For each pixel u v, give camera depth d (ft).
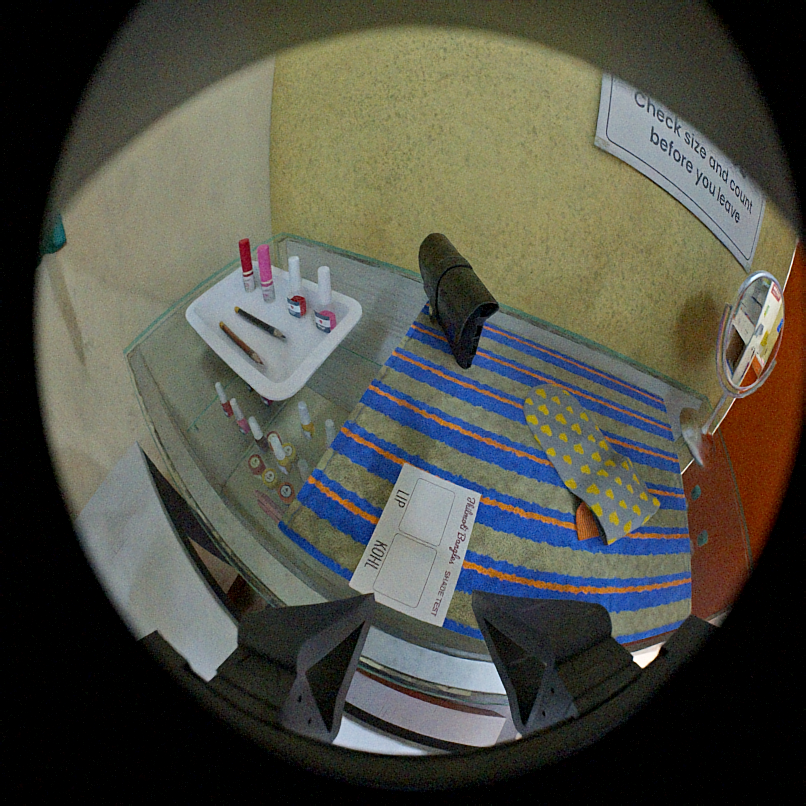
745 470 0.496
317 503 0.563
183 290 1.168
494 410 0.880
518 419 0.860
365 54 1.074
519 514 0.605
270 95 1.330
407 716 0.745
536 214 1.183
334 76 1.182
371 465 0.678
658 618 0.224
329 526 0.525
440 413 0.847
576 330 1.341
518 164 1.113
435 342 1.105
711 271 0.784
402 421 0.805
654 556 0.403
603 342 1.296
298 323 1.072
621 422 0.862
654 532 0.470
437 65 1.012
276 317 1.076
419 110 1.155
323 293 0.974
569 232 1.150
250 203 1.570
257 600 1.796
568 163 1.010
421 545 0.528
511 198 1.199
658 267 0.983
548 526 0.571
